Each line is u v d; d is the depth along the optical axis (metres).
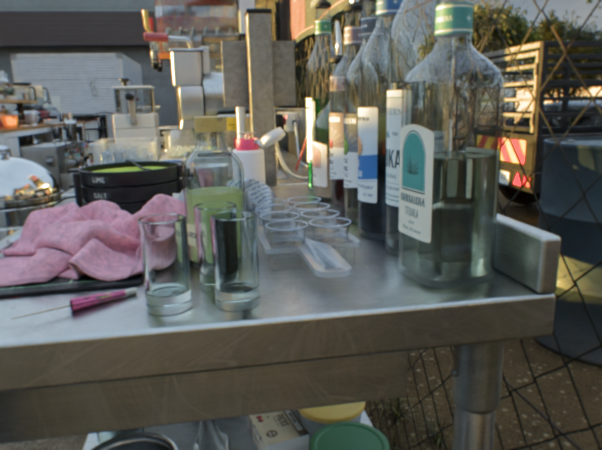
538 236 0.436
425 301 0.431
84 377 0.386
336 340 0.415
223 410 0.530
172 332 0.390
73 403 0.501
